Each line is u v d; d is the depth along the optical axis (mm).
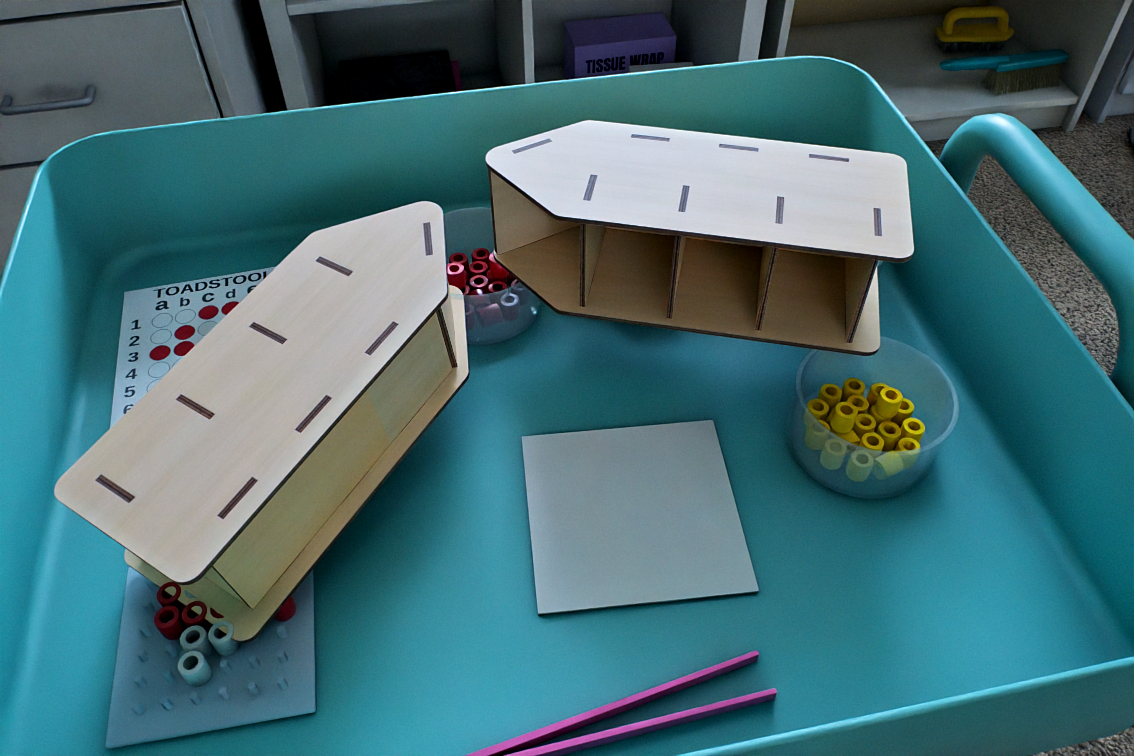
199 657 319
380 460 365
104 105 1135
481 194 503
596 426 406
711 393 419
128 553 347
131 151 442
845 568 358
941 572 357
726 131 504
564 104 471
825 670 330
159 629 329
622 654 335
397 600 349
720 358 433
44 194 414
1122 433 322
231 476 304
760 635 340
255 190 473
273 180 470
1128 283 319
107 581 355
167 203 468
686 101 484
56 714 319
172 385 328
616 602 346
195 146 447
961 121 1756
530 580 355
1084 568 352
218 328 342
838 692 325
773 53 1556
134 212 467
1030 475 380
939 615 344
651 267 416
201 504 298
